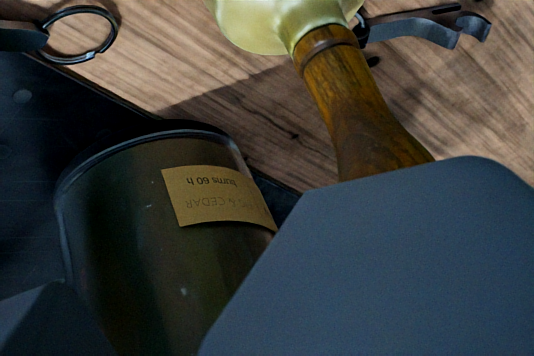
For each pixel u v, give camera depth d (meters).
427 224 0.059
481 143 0.441
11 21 0.271
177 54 0.317
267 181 0.404
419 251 0.055
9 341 0.072
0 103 0.307
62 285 0.083
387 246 0.058
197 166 0.329
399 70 0.369
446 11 0.344
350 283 0.055
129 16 0.294
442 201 0.062
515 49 0.384
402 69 0.369
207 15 0.306
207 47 0.319
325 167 0.411
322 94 0.213
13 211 0.359
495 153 0.455
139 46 0.307
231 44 0.322
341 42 0.218
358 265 0.057
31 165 0.340
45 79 0.305
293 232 0.066
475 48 0.374
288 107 0.364
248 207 0.329
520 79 0.405
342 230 0.063
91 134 0.337
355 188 0.070
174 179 0.322
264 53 0.246
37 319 0.077
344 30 0.219
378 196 0.067
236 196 0.328
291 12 0.223
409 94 0.385
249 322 0.055
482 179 0.063
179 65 0.322
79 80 0.312
